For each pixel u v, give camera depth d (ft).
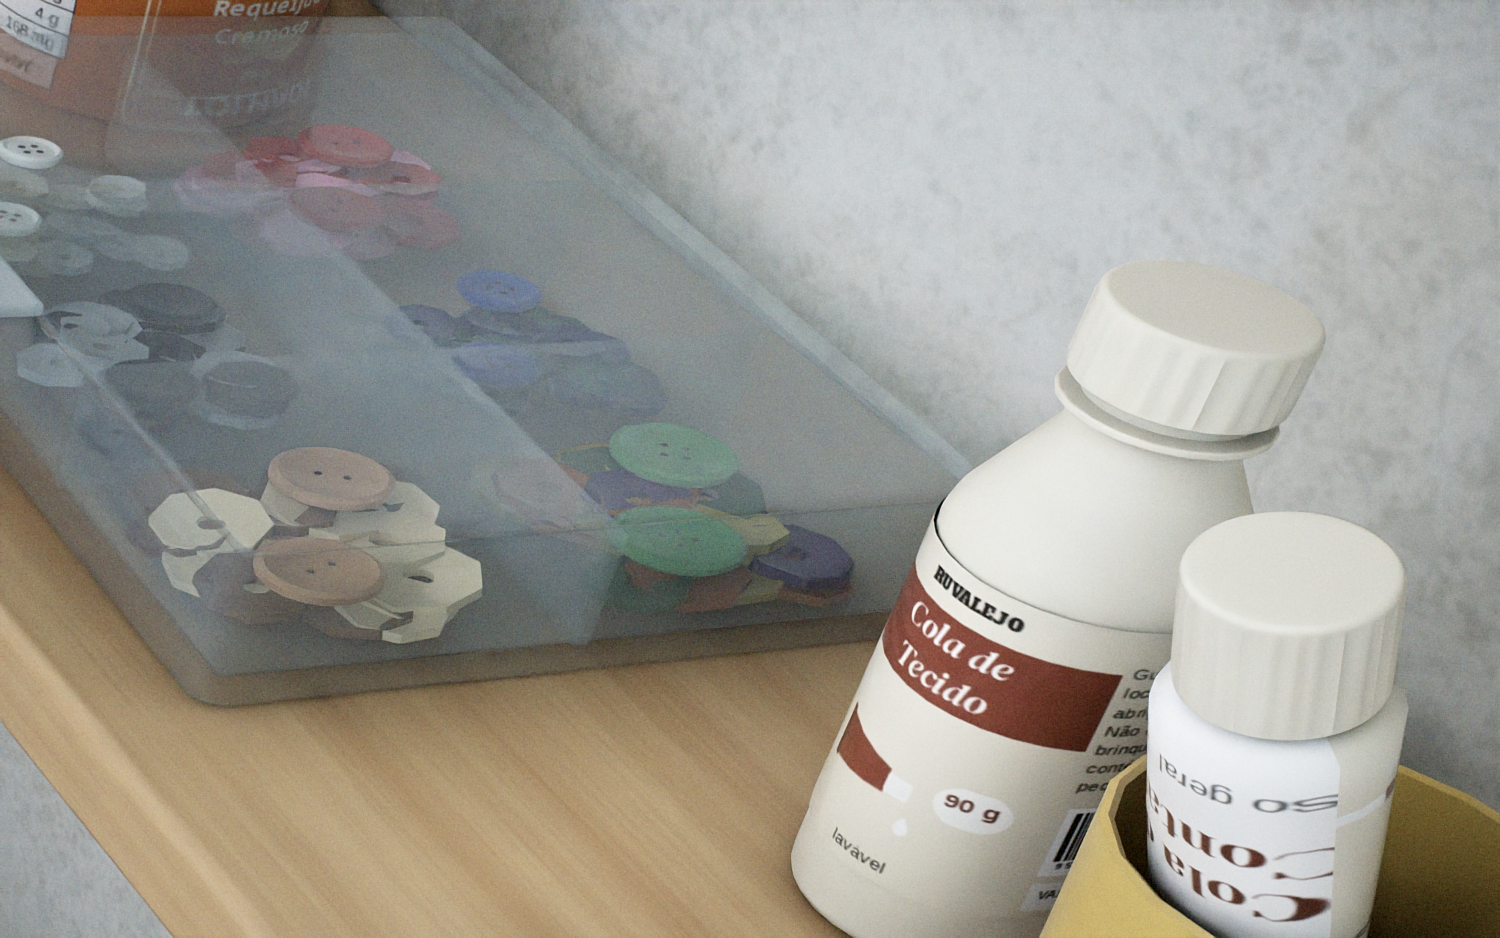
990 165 2.173
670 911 1.747
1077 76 2.100
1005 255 2.172
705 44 2.389
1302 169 1.964
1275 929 1.447
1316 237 1.962
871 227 2.273
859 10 2.254
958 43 2.182
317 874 1.712
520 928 1.708
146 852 1.743
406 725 1.842
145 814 1.739
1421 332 1.909
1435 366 1.904
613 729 1.881
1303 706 1.354
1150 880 1.511
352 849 1.736
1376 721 1.389
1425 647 1.936
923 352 2.247
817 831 1.754
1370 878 1.443
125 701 1.806
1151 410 1.573
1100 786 1.678
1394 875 1.622
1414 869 1.616
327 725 1.826
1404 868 1.618
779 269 2.356
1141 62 2.055
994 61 2.157
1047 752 1.657
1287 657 1.334
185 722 1.801
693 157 2.417
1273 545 1.362
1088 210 2.107
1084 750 1.658
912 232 2.241
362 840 1.744
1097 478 1.605
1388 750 1.390
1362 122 1.924
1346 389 1.959
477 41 2.612
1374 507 1.953
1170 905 1.488
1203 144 2.023
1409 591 1.940
